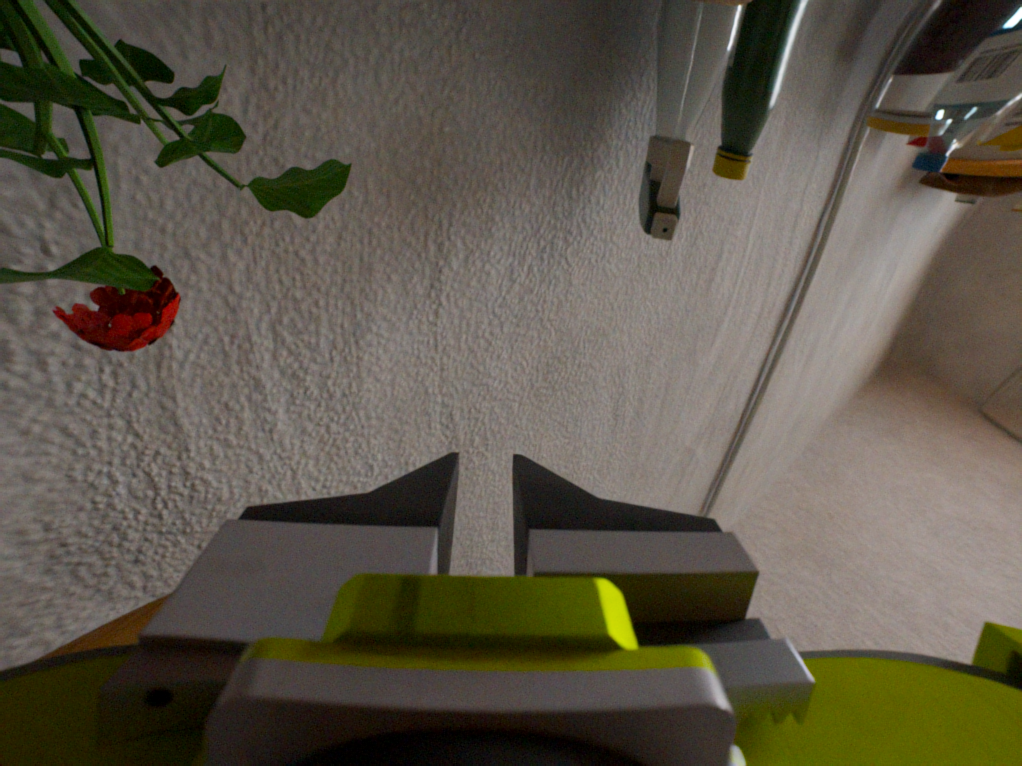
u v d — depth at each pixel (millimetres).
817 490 1985
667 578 85
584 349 616
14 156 134
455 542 630
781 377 1294
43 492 292
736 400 1131
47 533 306
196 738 64
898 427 2381
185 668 63
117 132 238
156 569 368
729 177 490
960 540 1832
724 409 1102
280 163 297
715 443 1180
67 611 340
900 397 2599
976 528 1891
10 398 262
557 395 624
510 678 53
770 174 727
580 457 749
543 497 114
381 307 395
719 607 87
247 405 359
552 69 393
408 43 311
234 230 299
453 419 516
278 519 96
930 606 1594
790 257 941
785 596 1594
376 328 402
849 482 2039
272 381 363
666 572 84
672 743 52
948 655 1481
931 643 1498
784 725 69
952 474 2132
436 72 334
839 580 1647
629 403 774
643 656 56
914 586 1646
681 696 51
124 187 249
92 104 135
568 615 59
